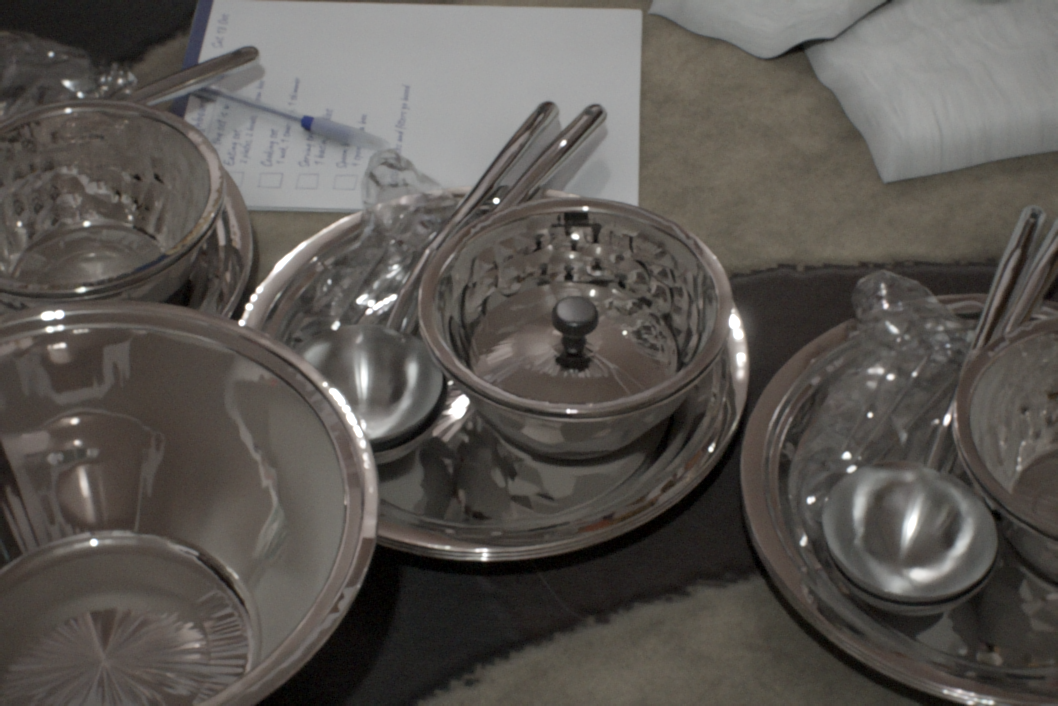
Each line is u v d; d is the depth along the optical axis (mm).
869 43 1408
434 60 1433
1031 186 1346
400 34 1453
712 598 1120
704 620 1110
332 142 1374
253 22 1463
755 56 1440
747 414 1212
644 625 1108
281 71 1426
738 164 1362
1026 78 1381
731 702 1075
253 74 1423
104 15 1475
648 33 1458
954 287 1283
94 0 1487
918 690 1079
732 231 1318
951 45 1397
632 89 1411
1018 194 1341
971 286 1283
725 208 1333
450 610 1116
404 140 1375
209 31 1456
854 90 1386
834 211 1331
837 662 1092
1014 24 1417
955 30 1410
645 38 1454
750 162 1364
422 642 1101
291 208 1333
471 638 1103
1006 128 1354
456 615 1113
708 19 1448
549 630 1106
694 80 1422
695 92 1413
